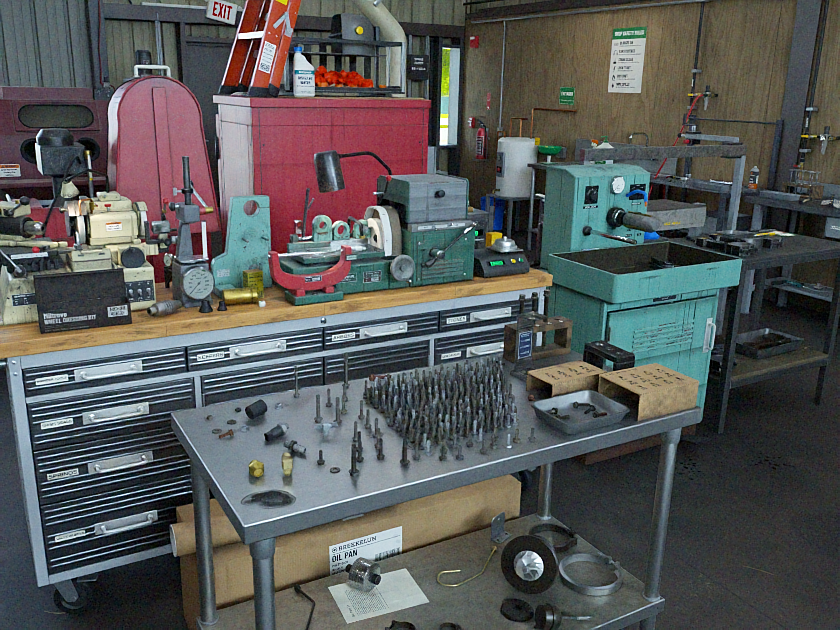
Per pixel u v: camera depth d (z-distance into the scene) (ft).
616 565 7.546
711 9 21.994
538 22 28.460
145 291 8.180
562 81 27.727
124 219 8.406
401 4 31.591
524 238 29.274
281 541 7.366
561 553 7.851
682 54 23.052
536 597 7.167
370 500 5.141
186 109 12.258
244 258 8.999
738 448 12.493
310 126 12.831
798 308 20.645
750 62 21.127
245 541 4.755
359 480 5.290
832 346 13.991
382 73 31.946
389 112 13.465
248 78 13.895
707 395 14.631
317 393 6.748
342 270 8.753
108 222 8.332
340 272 8.747
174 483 8.352
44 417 7.520
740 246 12.317
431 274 9.454
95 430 7.794
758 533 10.106
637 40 24.482
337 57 14.519
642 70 24.454
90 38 25.978
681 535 10.022
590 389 6.840
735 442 12.704
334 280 8.735
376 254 9.165
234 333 8.255
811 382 15.403
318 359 8.835
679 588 8.957
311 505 4.965
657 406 6.398
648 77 24.283
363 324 9.008
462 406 6.233
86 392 7.652
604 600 7.147
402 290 9.249
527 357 7.266
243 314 8.209
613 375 6.653
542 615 6.633
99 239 8.345
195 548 7.062
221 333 8.183
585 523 10.248
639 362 11.582
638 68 24.586
